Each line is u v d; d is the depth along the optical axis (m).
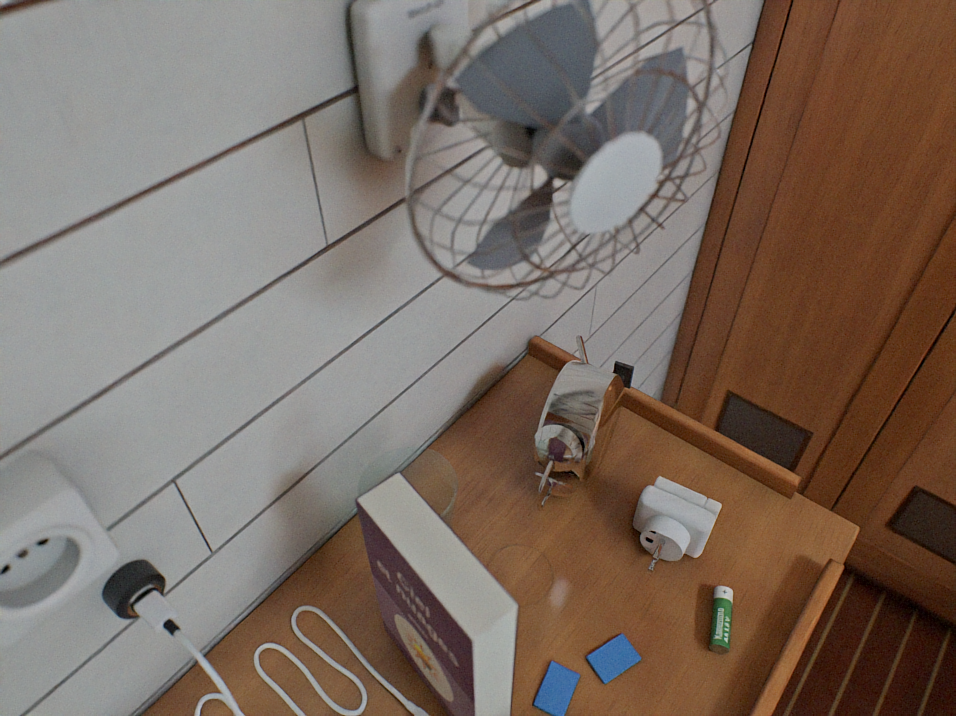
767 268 1.051
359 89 0.404
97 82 0.296
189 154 0.344
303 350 0.475
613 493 0.640
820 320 1.044
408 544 0.406
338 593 0.574
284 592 0.575
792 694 1.191
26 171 0.290
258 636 0.550
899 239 0.907
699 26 0.286
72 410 0.360
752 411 1.229
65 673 0.436
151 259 0.353
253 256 0.404
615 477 0.652
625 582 0.581
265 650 0.542
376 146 0.421
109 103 0.303
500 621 0.378
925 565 1.177
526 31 0.262
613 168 0.304
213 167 0.358
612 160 0.300
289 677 0.529
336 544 0.604
